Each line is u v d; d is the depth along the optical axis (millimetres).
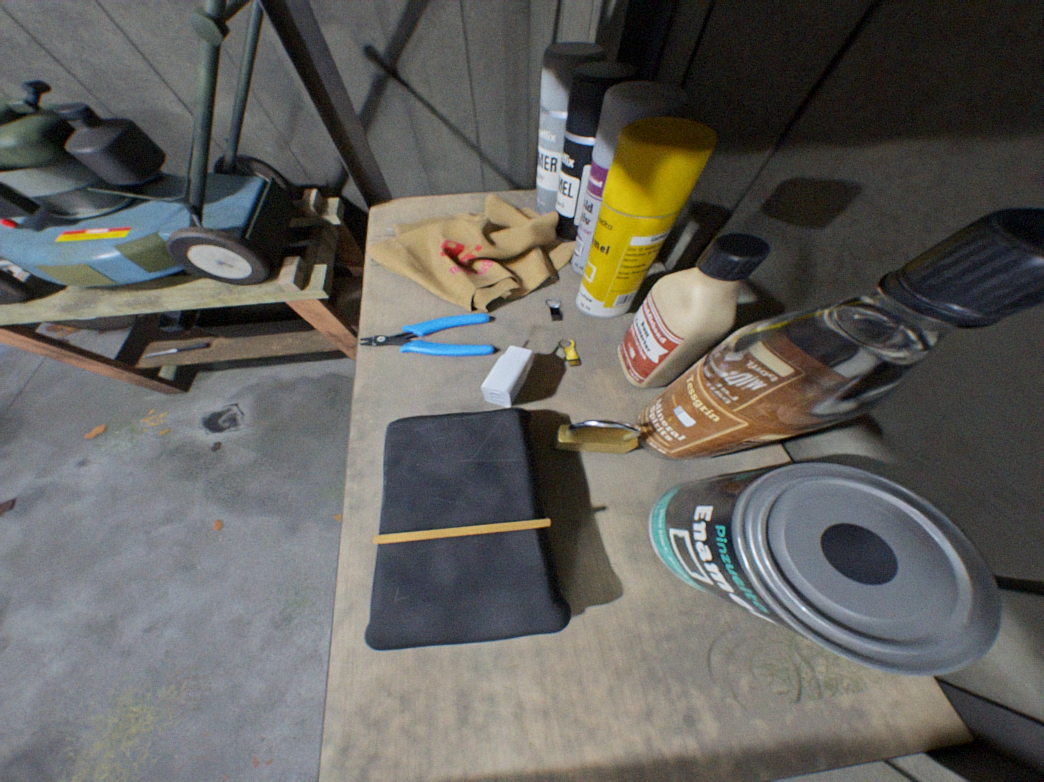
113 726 844
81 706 865
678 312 228
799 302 265
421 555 210
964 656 130
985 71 153
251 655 920
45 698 873
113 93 883
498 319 383
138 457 1230
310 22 334
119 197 815
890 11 181
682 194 236
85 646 931
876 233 206
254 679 893
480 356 354
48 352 1007
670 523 224
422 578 203
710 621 229
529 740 198
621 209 250
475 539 214
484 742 198
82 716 854
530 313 388
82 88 866
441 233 416
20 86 849
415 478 235
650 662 218
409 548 211
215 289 891
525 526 215
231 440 1265
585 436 263
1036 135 143
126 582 1015
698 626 228
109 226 781
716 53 299
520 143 1129
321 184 1180
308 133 1025
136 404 1351
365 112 991
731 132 299
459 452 246
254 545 1069
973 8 153
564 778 190
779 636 225
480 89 971
